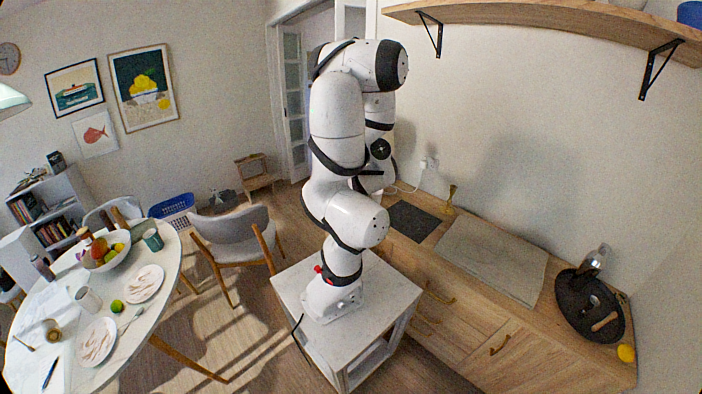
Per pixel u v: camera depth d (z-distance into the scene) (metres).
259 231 1.034
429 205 1.060
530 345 0.476
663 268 0.304
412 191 1.183
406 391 0.857
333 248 0.492
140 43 1.192
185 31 1.446
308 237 1.963
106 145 1.277
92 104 1.051
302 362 0.998
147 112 1.493
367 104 0.486
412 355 1.041
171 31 1.351
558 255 0.701
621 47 0.311
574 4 0.278
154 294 0.560
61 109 0.828
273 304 1.328
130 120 1.391
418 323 0.914
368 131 0.535
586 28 0.347
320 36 2.507
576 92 0.494
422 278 0.793
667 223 0.305
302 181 2.944
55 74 0.680
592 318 0.414
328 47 0.367
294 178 2.842
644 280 0.383
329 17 2.451
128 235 0.710
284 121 2.402
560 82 0.527
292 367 0.965
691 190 0.218
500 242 0.726
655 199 0.340
